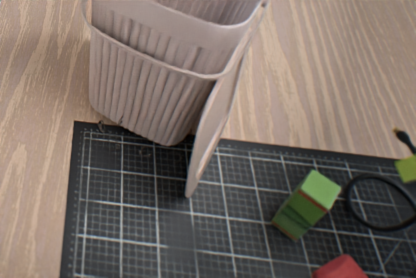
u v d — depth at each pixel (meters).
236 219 0.684
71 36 0.925
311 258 0.650
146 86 0.663
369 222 0.688
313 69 0.891
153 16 0.565
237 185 0.720
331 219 0.689
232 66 0.569
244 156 0.755
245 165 0.744
